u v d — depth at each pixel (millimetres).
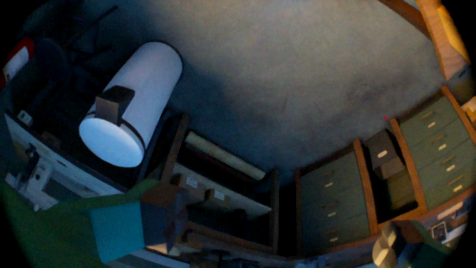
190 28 1145
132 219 55
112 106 738
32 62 945
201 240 1215
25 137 803
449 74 363
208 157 1938
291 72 1311
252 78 1380
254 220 2358
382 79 1223
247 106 1562
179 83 1458
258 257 1445
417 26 457
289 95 1448
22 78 901
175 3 1023
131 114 862
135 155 912
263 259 1502
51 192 1129
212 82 1432
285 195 2512
